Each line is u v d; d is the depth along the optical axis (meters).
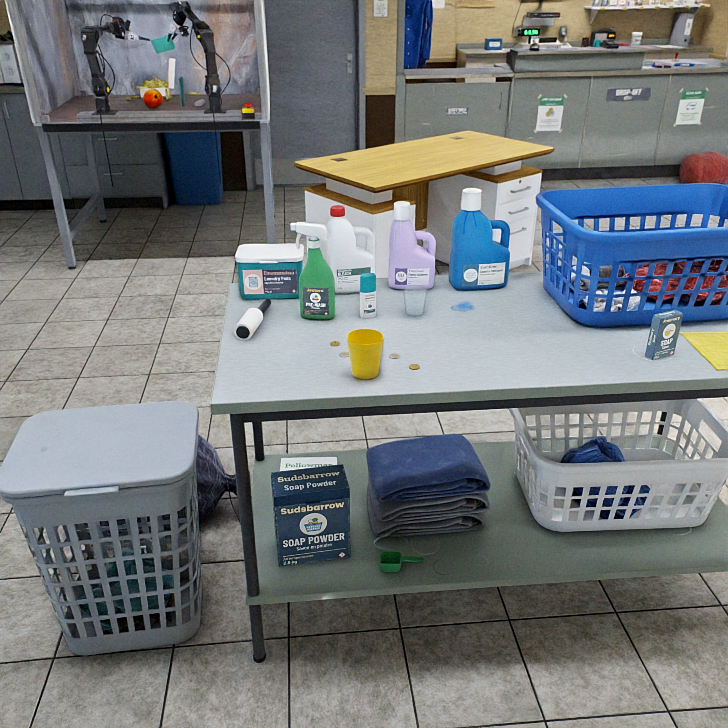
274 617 2.156
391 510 2.039
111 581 2.111
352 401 1.610
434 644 2.070
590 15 8.104
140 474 1.751
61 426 1.936
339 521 1.962
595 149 6.518
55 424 1.945
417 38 7.317
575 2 8.036
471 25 8.037
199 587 2.155
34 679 1.978
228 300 2.073
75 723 1.864
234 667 2.004
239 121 4.323
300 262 2.029
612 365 1.728
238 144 6.161
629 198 2.125
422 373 1.695
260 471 2.378
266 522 2.158
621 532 2.121
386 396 1.612
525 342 1.836
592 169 6.614
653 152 6.584
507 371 1.703
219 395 1.608
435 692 1.935
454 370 1.707
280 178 6.405
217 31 5.058
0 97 5.343
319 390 1.627
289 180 6.421
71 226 4.724
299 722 1.859
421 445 2.176
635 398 1.729
